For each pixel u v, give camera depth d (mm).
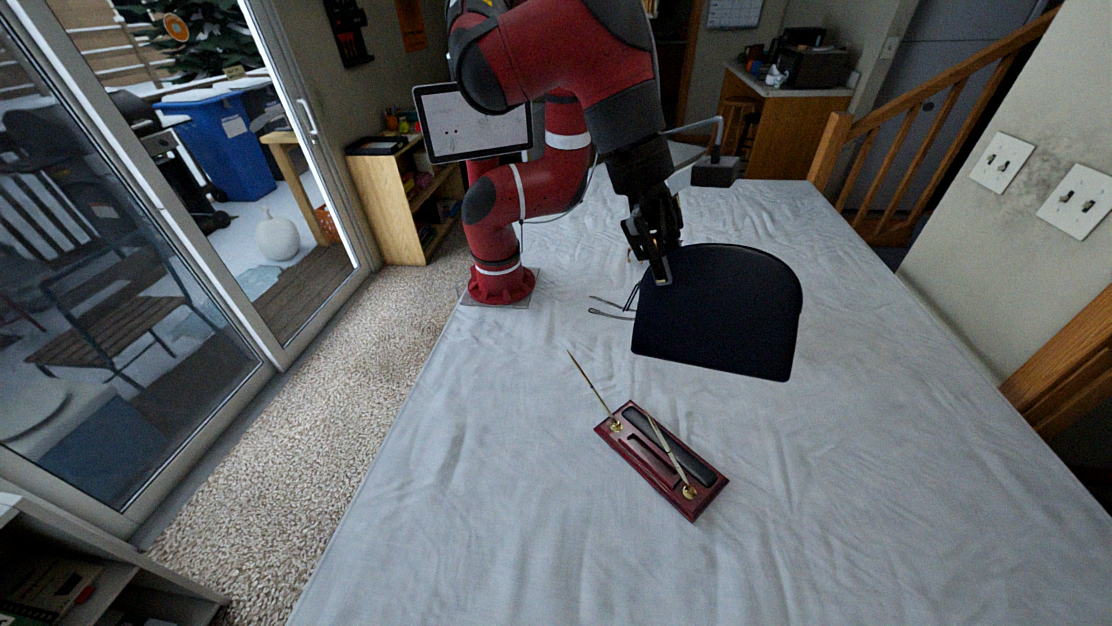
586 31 379
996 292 917
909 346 937
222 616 1260
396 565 626
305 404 1921
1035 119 849
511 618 566
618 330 1029
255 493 1579
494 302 1115
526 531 657
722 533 640
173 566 1381
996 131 937
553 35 382
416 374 2041
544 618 564
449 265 2846
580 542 640
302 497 1558
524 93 425
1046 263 813
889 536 624
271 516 1505
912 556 601
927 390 837
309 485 1596
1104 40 730
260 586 1323
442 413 851
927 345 937
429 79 3420
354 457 1686
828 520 647
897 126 2746
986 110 2977
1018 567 581
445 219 3298
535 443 784
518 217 931
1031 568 579
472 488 719
